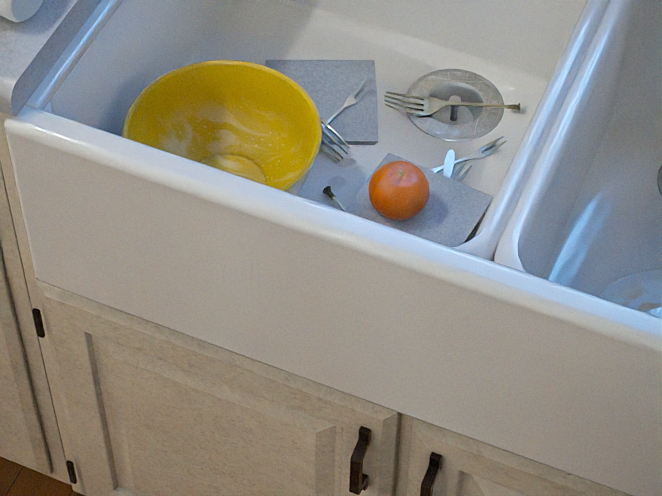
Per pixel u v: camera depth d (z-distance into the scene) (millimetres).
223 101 1831
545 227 1624
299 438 1825
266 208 1510
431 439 1714
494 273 1465
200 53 1944
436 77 1922
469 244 1503
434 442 1716
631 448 1548
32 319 1912
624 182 1828
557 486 1683
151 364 1843
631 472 1578
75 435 2045
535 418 1575
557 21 1847
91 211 1621
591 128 1727
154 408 1910
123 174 1552
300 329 1625
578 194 1809
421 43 1957
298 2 1993
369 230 1494
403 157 1847
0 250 1823
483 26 1899
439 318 1518
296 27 1973
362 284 1527
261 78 1805
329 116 1877
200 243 1585
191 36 1919
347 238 1492
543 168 1560
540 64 1907
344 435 1779
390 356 1597
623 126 1880
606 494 1664
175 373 1836
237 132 1836
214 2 1953
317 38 1962
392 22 1954
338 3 1967
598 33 1677
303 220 1502
